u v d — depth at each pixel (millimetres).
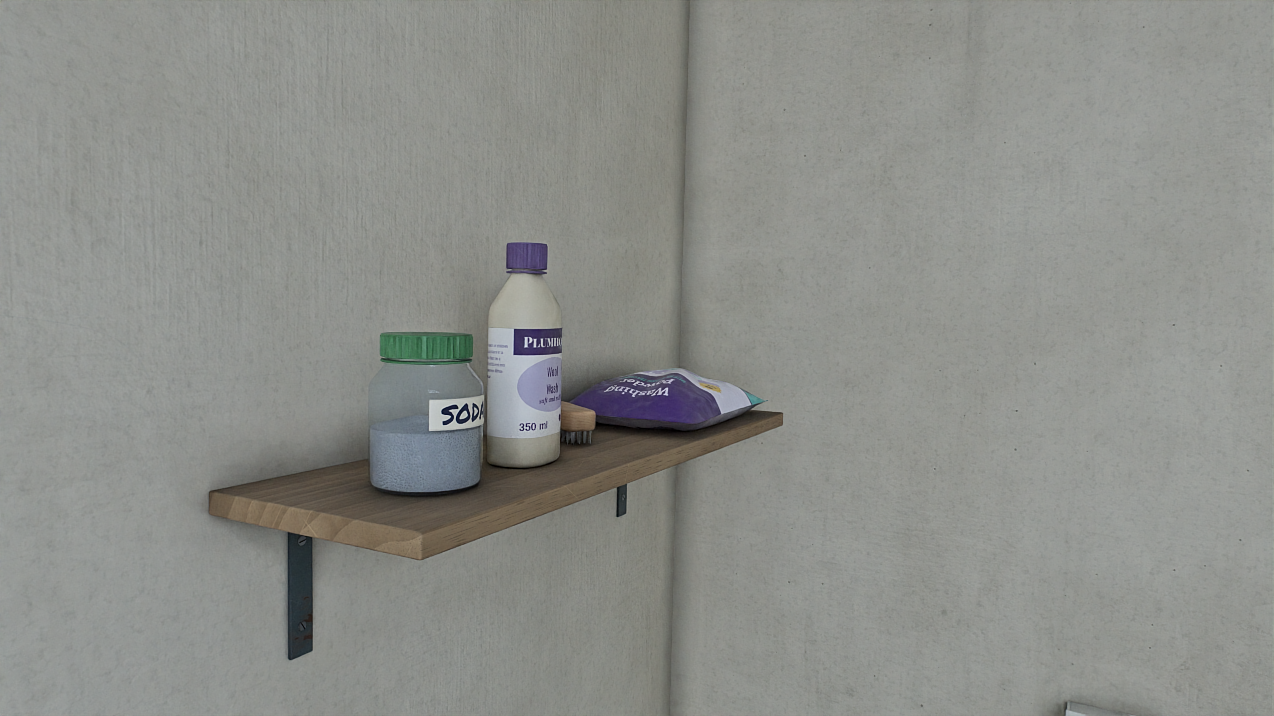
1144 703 1037
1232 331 977
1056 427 1068
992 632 1116
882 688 1188
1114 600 1047
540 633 1007
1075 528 1064
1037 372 1075
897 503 1165
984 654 1122
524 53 917
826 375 1203
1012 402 1091
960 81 1101
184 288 587
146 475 570
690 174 1286
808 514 1226
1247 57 958
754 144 1236
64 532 526
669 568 1319
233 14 609
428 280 803
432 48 791
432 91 794
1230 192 971
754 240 1244
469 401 618
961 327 1115
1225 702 998
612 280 1112
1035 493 1083
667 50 1216
